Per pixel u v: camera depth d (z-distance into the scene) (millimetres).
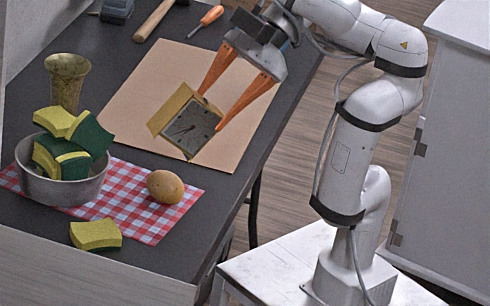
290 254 2450
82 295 2275
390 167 4179
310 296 2341
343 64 4792
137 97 2795
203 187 2529
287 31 2167
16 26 2815
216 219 2438
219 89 2887
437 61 3220
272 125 2791
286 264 2419
